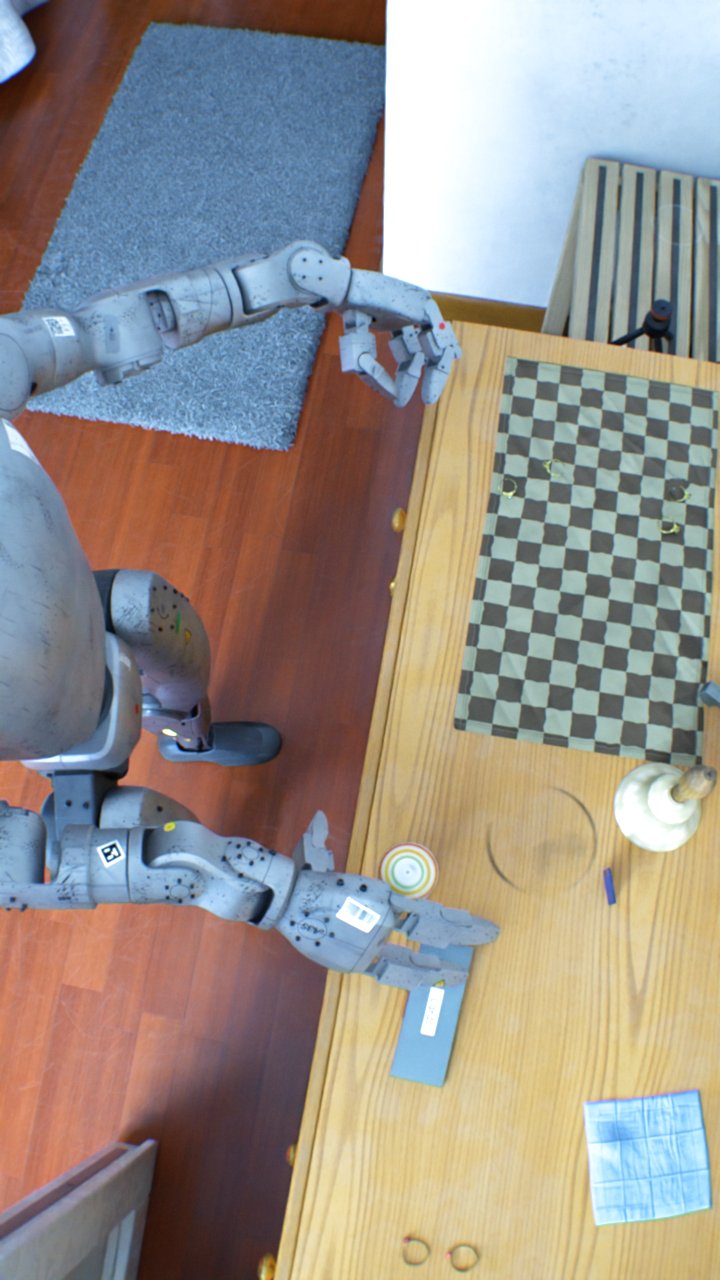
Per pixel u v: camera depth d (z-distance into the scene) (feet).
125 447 6.191
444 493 3.352
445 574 3.260
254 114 7.001
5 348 2.193
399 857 2.736
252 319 2.909
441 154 5.146
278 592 5.877
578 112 4.699
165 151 6.903
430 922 2.566
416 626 3.205
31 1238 2.929
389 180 5.397
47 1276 3.105
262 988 5.176
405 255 5.995
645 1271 2.584
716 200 4.781
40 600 2.137
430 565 3.271
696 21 4.045
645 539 3.293
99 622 2.732
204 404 6.181
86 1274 4.034
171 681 3.841
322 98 7.053
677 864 2.959
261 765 5.556
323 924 2.550
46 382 2.410
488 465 3.384
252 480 6.109
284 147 6.886
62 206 6.830
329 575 5.908
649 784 2.899
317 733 5.611
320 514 6.033
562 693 3.129
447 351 3.112
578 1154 2.697
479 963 2.876
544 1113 2.737
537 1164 2.691
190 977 5.195
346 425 6.224
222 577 5.910
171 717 4.373
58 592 2.221
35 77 7.281
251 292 2.859
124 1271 4.378
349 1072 2.781
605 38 4.242
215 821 5.459
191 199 6.756
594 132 4.802
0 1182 4.842
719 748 3.071
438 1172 2.688
